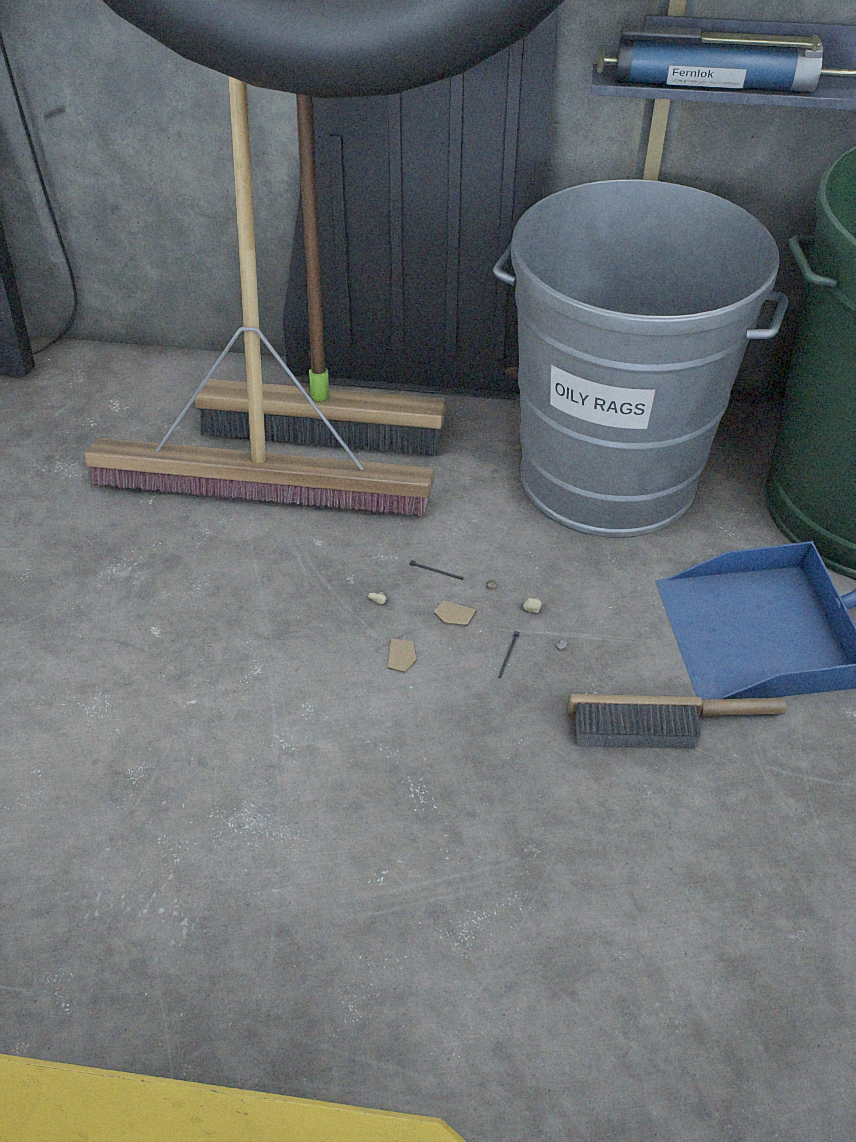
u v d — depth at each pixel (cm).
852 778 152.7
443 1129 89.1
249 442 201.6
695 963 134.8
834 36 161.8
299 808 149.7
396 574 179.1
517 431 203.5
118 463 188.6
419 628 171.3
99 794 151.3
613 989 132.7
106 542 184.3
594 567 180.1
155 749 156.2
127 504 190.5
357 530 186.0
